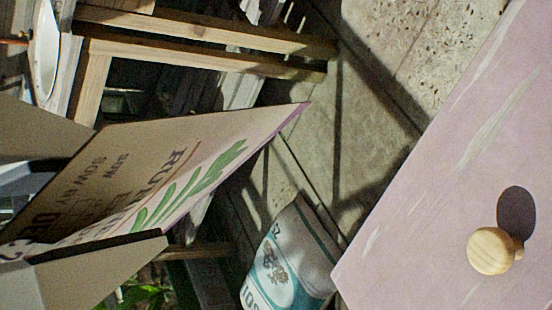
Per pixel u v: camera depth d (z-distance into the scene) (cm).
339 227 184.0
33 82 188.5
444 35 150.6
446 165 34.6
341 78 185.9
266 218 221.0
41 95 174.9
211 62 170.1
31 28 195.4
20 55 201.1
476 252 29.4
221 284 244.1
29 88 191.4
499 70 31.7
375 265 39.4
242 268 235.2
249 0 190.6
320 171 193.5
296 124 206.5
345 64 184.4
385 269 38.6
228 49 202.6
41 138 9.5
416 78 158.1
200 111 220.0
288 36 178.5
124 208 12.0
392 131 165.1
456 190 33.9
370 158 172.9
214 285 242.1
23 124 9.2
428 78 154.6
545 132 29.3
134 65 229.1
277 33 176.9
